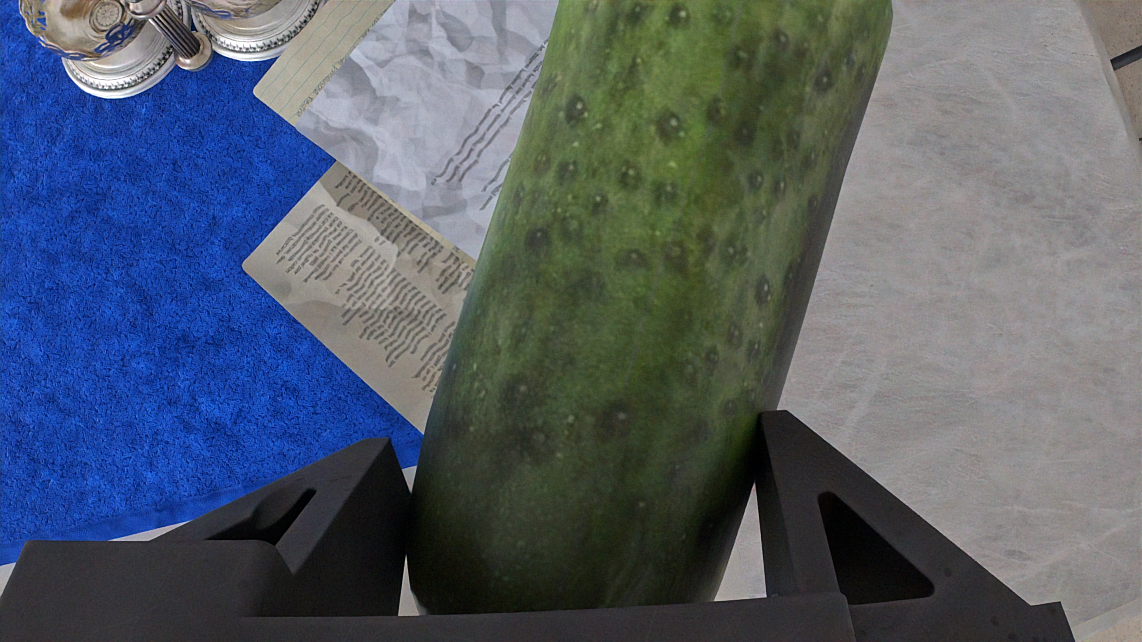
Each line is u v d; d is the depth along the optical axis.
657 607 0.074
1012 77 0.451
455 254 0.430
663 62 0.116
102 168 0.434
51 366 0.420
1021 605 0.094
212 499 0.413
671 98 0.115
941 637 0.093
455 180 0.434
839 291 0.434
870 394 0.428
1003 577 0.417
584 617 0.074
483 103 0.439
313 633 0.076
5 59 0.441
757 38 0.114
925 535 0.104
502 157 0.435
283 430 0.418
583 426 0.113
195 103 0.439
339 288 0.427
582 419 0.113
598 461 0.113
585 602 0.112
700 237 0.113
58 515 0.410
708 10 0.114
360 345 0.423
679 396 0.114
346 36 0.442
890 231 0.439
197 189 0.433
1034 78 0.452
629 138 0.116
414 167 0.434
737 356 0.117
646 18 0.117
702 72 0.114
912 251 0.437
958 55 0.452
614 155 0.117
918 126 0.446
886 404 0.427
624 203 0.115
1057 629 0.090
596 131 0.119
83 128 0.436
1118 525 0.421
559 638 0.073
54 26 0.412
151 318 0.424
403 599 0.413
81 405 0.418
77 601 0.081
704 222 0.113
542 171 0.123
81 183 0.432
